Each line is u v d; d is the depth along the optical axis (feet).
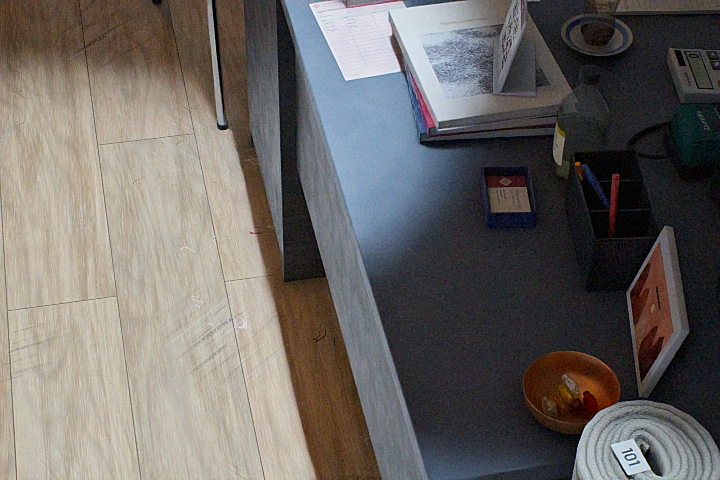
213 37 10.692
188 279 10.045
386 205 6.922
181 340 9.647
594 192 6.648
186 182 10.749
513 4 7.317
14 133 11.114
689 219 6.884
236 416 9.201
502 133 7.262
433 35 7.559
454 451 5.895
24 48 11.869
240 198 10.635
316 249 9.894
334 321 9.788
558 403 6.002
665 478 5.102
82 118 11.251
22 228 10.378
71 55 11.812
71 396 9.296
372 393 7.566
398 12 7.697
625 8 8.046
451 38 7.544
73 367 9.468
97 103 11.383
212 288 9.988
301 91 8.696
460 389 6.125
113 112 11.308
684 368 6.226
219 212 10.526
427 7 7.734
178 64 11.749
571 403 5.972
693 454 5.227
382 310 6.440
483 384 6.147
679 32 7.935
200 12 12.256
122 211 10.518
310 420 9.187
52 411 9.207
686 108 7.090
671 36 7.908
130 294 9.937
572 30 7.867
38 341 9.622
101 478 8.846
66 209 10.525
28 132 11.124
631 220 6.514
